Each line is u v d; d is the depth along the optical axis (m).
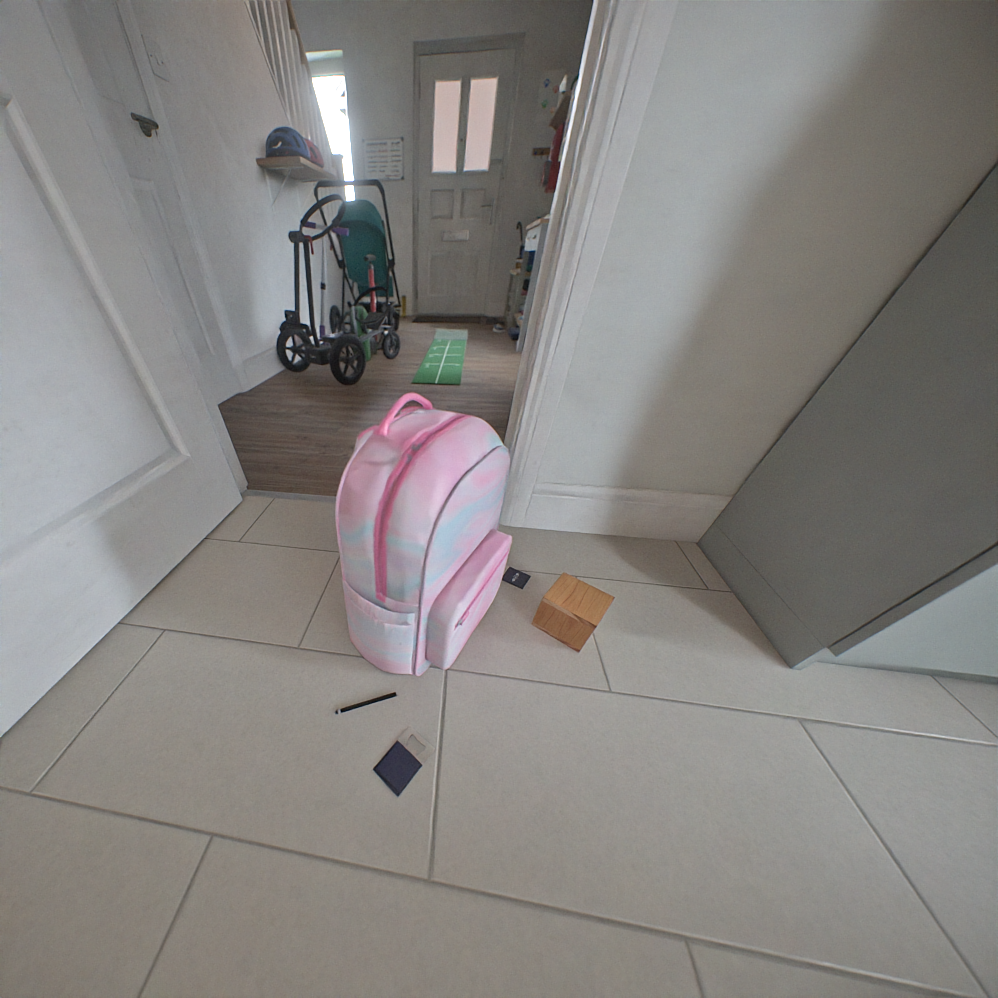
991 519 0.423
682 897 0.417
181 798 0.497
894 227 0.511
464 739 0.555
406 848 0.454
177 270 1.463
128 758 0.538
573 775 0.516
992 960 0.379
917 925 0.399
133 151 1.229
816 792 0.497
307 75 2.321
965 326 0.463
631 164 0.509
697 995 0.362
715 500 0.838
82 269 0.588
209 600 0.783
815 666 0.648
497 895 0.420
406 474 0.398
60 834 0.467
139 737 0.561
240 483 1.117
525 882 0.428
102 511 0.667
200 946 0.390
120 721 0.580
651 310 0.620
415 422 0.465
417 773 0.519
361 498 0.423
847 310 0.580
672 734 0.558
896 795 0.494
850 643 0.555
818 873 0.432
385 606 0.503
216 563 0.877
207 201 1.580
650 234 0.555
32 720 0.583
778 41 0.425
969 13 0.395
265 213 2.012
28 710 0.596
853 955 0.382
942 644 0.517
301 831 0.468
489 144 3.413
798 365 0.641
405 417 0.483
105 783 0.512
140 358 0.702
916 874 0.431
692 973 0.373
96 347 0.620
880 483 0.537
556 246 0.586
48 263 0.538
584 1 2.759
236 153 1.730
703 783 0.507
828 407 0.625
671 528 0.907
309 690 0.619
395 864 0.442
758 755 0.534
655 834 0.463
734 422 0.724
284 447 1.405
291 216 2.290
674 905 0.412
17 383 0.520
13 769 0.527
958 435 0.459
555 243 0.597
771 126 0.468
